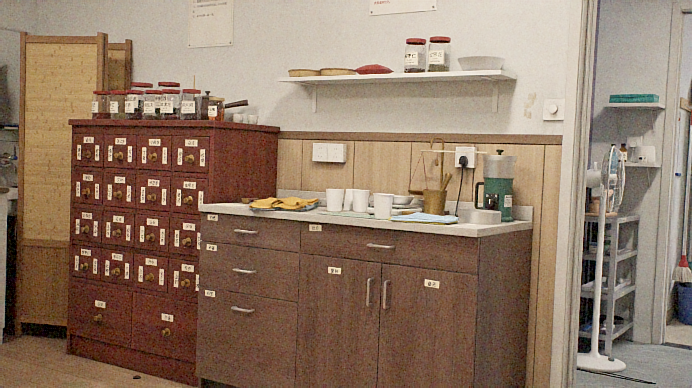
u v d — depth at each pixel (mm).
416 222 2699
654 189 4702
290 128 3703
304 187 3659
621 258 4397
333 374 2917
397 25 3367
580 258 3117
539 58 3020
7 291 4701
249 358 3146
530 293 3055
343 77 3314
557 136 2980
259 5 3793
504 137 3099
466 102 3194
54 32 4670
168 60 4147
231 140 3451
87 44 4091
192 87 4054
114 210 3721
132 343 3669
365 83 3451
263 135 3641
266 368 3098
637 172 4753
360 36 3473
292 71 3480
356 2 3481
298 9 3662
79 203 3864
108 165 3733
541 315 3032
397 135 3370
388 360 2782
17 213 4325
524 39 3052
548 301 3015
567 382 3040
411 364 2731
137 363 3666
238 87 3879
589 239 4707
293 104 3690
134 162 3632
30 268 4222
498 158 2897
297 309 3007
